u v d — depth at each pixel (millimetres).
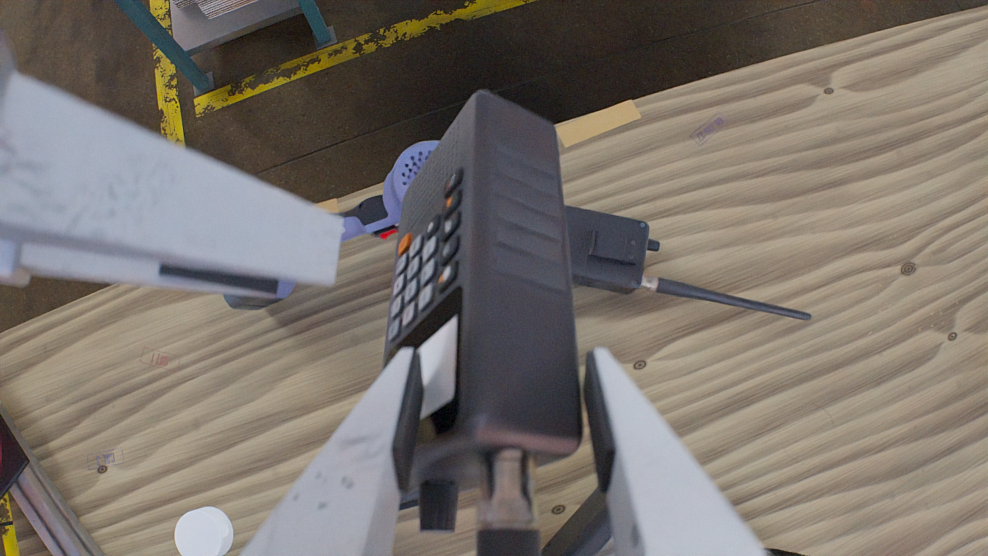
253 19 1451
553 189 161
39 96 67
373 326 502
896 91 546
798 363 479
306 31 1596
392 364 124
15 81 64
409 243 183
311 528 83
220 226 93
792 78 552
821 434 463
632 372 484
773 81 552
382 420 107
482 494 115
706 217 517
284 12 1454
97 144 75
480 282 129
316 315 507
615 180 529
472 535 455
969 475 444
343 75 1549
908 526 437
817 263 502
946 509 438
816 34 1538
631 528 88
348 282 513
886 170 523
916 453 453
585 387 130
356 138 1500
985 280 490
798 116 541
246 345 502
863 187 519
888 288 493
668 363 484
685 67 1517
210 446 479
